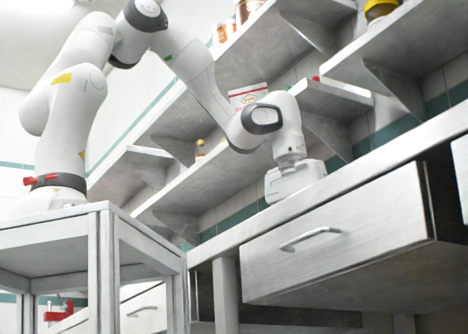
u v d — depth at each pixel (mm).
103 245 1040
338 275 996
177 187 2349
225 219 2488
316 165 1528
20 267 1413
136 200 3345
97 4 3221
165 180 3015
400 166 862
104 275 1028
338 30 1903
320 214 1012
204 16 2764
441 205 830
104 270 1030
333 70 1551
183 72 1583
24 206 1205
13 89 4050
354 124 1822
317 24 1891
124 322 1754
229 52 2064
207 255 1346
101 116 3986
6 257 1326
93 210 1062
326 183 1000
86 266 1422
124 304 1763
